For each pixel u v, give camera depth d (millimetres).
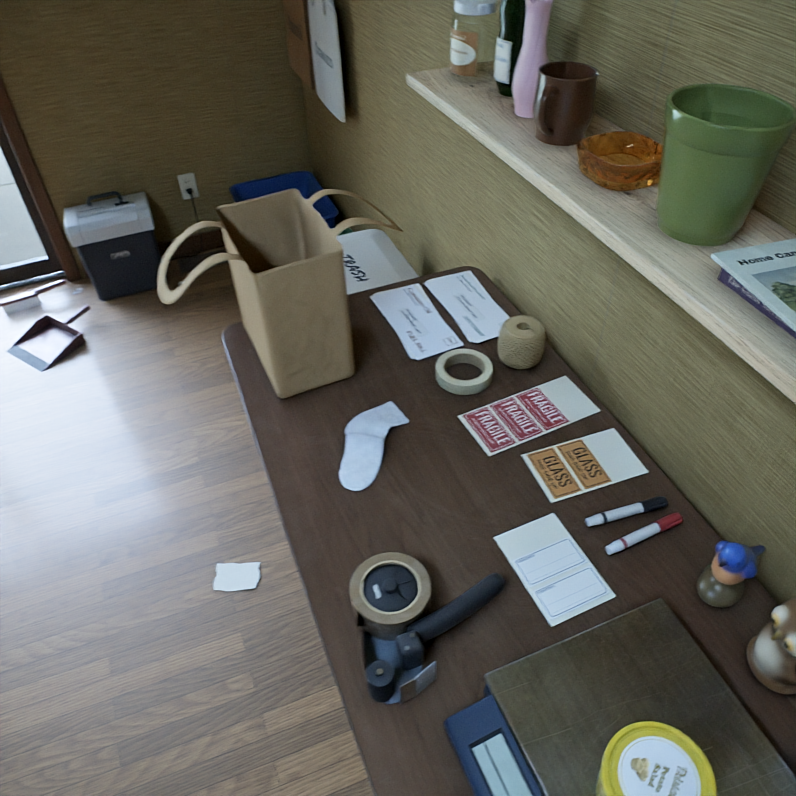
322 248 1187
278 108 2758
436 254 1838
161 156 2703
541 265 1315
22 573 1820
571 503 1042
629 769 653
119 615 1723
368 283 1726
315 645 1653
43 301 2789
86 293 2821
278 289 1072
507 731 759
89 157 2597
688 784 640
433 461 1113
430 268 1915
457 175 1563
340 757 1458
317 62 2229
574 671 803
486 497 1056
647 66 886
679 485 1089
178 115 2624
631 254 728
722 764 718
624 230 754
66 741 1490
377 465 1105
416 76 1158
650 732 678
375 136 2039
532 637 883
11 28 2216
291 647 1650
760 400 868
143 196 2661
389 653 868
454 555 980
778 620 769
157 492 2021
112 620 1712
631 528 1004
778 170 741
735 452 941
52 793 1408
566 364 1283
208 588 1777
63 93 2413
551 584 937
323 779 1425
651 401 1099
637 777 647
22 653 1648
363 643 884
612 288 1113
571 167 876
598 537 995
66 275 2874
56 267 2914
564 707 772
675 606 908
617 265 1082
